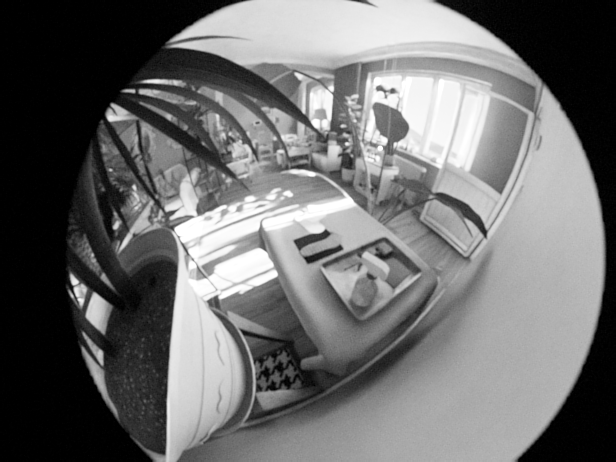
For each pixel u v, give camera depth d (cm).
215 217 177.8
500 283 20.9
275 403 21.9
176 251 12.9
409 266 63.0
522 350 5.0
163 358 6.3
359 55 104.9
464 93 60.4
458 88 70.9
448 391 11.1
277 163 361.2
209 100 10.9
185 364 5.7
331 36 56.5
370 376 50.9
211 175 173.8
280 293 114.4
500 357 7.7
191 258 70.2
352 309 45.7
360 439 11.7
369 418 17.5
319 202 91.5
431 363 23.3
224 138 158.2
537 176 15.1
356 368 82.1
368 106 206.9
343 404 33.6
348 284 54.9
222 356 13.9
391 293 53.5
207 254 131.8
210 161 11.8
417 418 10.2
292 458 10.0
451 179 141.0
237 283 114.9
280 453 12.0
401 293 54.0
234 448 13.2
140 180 8.7
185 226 160.5
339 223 79.6
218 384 10.2
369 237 74.1
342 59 127.4
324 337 41.1
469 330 20.9
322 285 54.1
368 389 35.7
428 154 172.6
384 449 7.4
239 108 260.4
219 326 18.3
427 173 186.5
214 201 196.5
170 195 137.0
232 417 13.7
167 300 10.6
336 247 66.8
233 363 16.5
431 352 28.9
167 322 8.9
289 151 273.0
